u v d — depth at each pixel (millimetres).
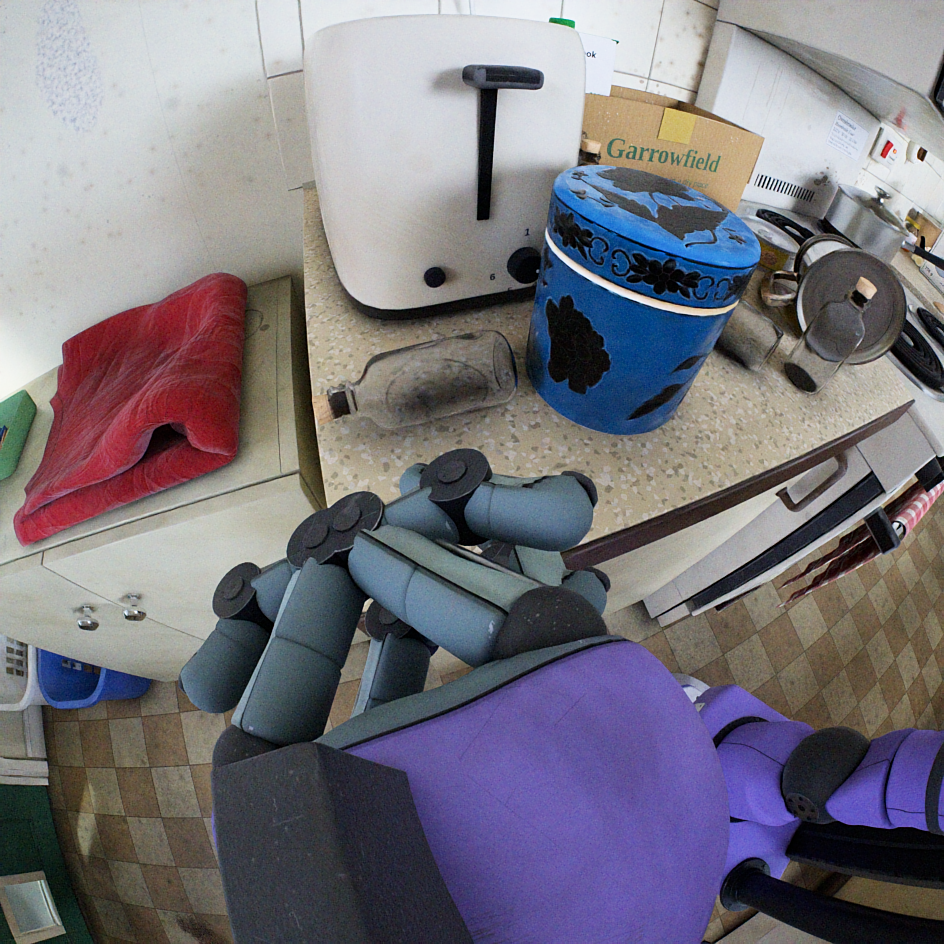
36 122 162
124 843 567
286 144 359
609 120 289
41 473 313
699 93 396
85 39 124
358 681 936
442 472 90
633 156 329
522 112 161
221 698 71
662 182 166
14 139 156
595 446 217
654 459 215
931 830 101
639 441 220
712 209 154
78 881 422
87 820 565
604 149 317
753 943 423
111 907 415
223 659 75
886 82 159
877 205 414
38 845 390
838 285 242
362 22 108
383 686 96
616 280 147
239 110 301
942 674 856
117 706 792
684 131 308
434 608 66
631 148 320
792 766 289
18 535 261
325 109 149
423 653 107
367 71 126
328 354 246
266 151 360
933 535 1201
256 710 59
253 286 503
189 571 391
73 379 382
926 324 407
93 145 236
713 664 976
